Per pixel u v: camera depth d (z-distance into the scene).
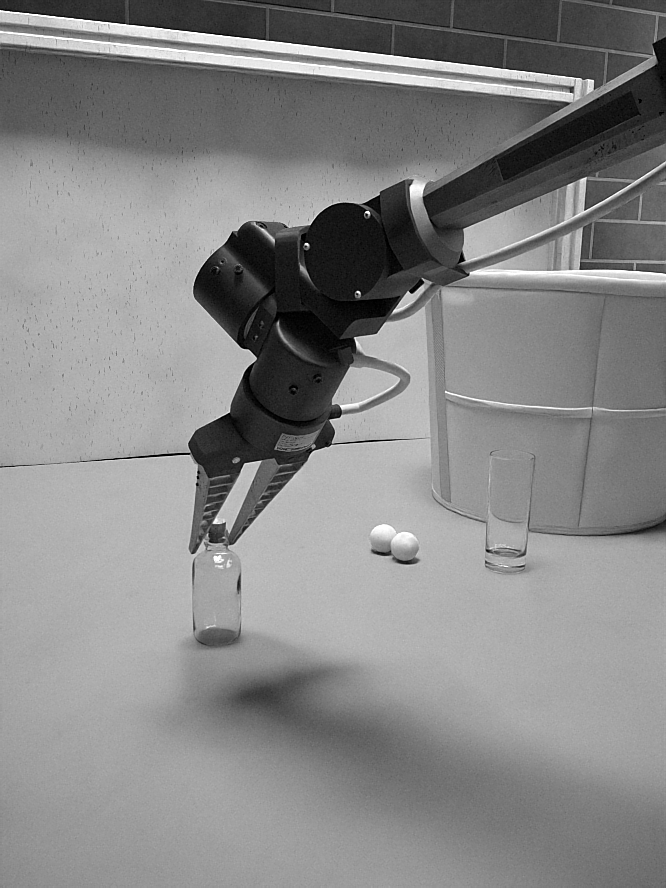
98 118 1.204
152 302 1.288
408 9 1.425
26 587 0.813
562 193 1.476
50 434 1.261
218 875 0.447
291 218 1.342
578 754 0.563
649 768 0.549
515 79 1.385
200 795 0.512
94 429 1.288
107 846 0.466
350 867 0.455
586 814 0.502
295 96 1.305
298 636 0.725
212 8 1.313
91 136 1.205
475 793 0.520
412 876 0.449
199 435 0.584
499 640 0.727
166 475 1.220
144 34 1.161
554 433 0.969
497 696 0.635
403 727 0.591
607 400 0.954
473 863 0.460
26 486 1.149
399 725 0.593
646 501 1.010
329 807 0.504
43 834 0.474
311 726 0.589
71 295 1.235
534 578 0.867
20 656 0.678
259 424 0.565
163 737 0.571
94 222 1.229
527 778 0.536
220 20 1.321
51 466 1.254
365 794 0.517
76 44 1.131
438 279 0.508
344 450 1.397
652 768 0.549
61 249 1.217
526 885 0.445
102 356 1.272
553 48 1.536
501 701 0.628
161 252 1.278
